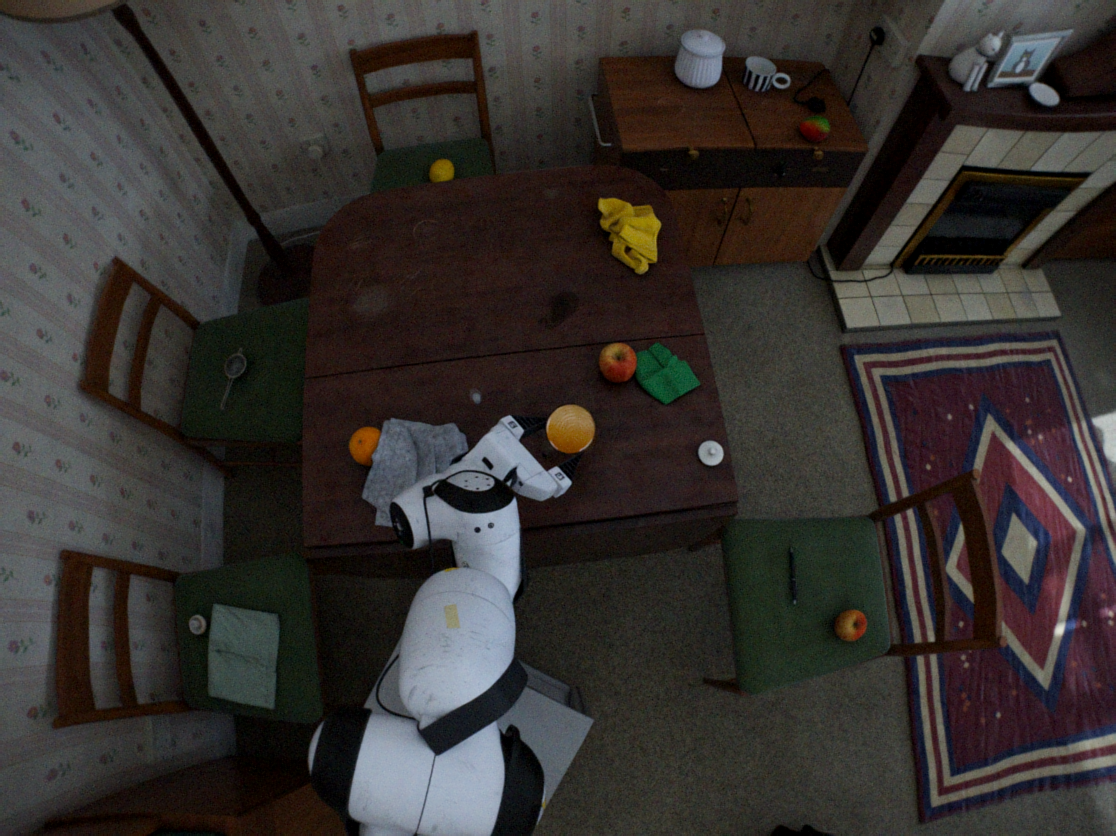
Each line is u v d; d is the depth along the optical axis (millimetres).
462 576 616
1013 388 2075
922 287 2166
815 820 1607
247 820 977
